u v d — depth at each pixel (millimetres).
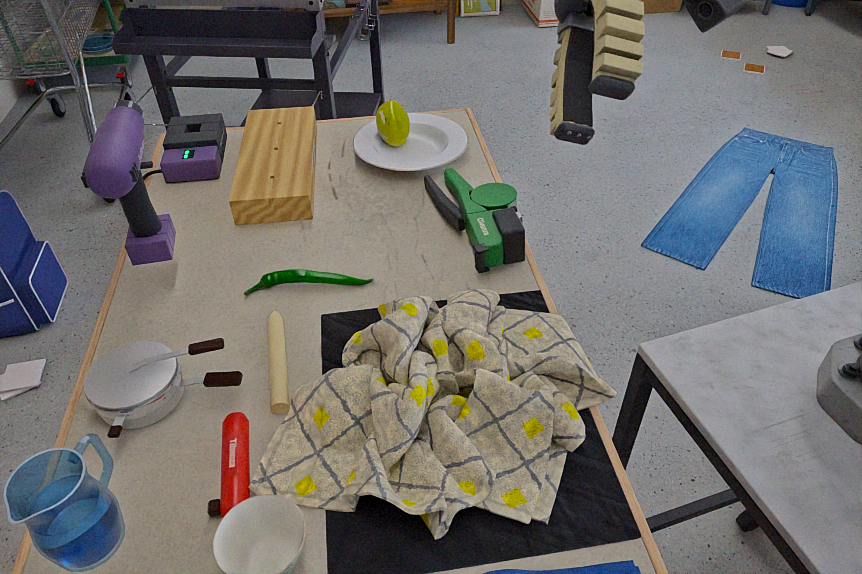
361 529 622
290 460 677
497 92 3147
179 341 814
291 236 975
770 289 2049
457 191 1011
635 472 1572
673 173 2580
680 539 1444
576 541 611
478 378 668
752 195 2445
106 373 714
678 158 2665
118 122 781
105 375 712
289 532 599
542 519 624
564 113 393
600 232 2295
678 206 2398
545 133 2837
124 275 912
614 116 2947
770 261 2154
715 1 423
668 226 2306
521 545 609
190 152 1087
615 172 2591
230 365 783
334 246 956
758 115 2937
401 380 679
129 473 673
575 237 2275
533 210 2401
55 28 2092
